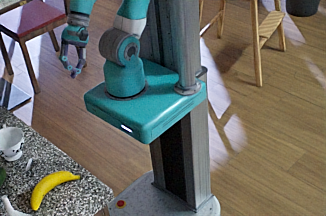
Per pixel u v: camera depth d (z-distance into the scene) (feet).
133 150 8.900
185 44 4.593
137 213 6.707
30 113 10.065
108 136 9.271
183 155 6.115
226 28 12.146
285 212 7.488
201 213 6.610
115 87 4.886
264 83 10.178
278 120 9.207
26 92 10.685
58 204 4.150
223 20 11.434
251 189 7.914
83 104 10.151
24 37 9.757
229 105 9.698
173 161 6.371
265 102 9.673
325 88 9.861
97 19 13.144
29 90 10.736
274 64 10.703
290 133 8.892
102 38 4.713
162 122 4.744
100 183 4.302
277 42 11.414
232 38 11.737
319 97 9.648
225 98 9.889
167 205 6.773
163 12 4.938
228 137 8.953
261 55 11.034
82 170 4.451
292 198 7.693
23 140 4.586
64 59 4.156
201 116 5.741
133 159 8.712
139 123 4.637
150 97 4.942
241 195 7.833
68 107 10.114
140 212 6.717
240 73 10.543
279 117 9.274
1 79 11.107
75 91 10.551
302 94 9.772
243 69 10.654
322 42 11.242
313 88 9.896
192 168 6.131
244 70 10.620
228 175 8.203
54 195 4.237
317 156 8.373
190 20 4.463
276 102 9.642
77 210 4.079
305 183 7.915
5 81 11.026
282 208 7.554
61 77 11.037
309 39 11.395
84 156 8.887
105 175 8.457
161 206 6.769
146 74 5.279
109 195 4.230
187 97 4.933
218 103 9.780
